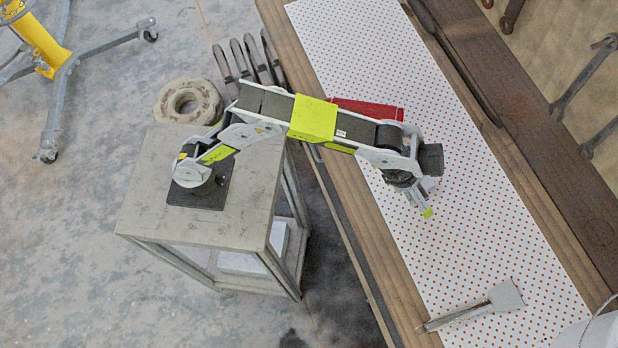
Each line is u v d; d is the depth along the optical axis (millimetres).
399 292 927
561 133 1049
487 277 924
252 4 2479
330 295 1811
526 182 1005
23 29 2038
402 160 762
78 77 2355
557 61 997
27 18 2020
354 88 1135
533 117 1071
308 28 1225
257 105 718
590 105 948
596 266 922
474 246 952
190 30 2433
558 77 1013
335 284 1827
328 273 1848
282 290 1552
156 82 2306
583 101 964
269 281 1702
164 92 2173
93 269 1922
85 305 1861
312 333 1756
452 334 884
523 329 879
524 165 1022
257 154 1131
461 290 917
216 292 1847
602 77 888
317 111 746
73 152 2168
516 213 975
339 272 1846
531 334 874
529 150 1037
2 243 2000
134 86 2305
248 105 714
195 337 1780
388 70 1151
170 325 1805
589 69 864
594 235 947
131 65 2363
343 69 1161
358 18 1227
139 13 2511
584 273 916
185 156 958
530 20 1033
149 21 2329
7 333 1835
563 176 1006
